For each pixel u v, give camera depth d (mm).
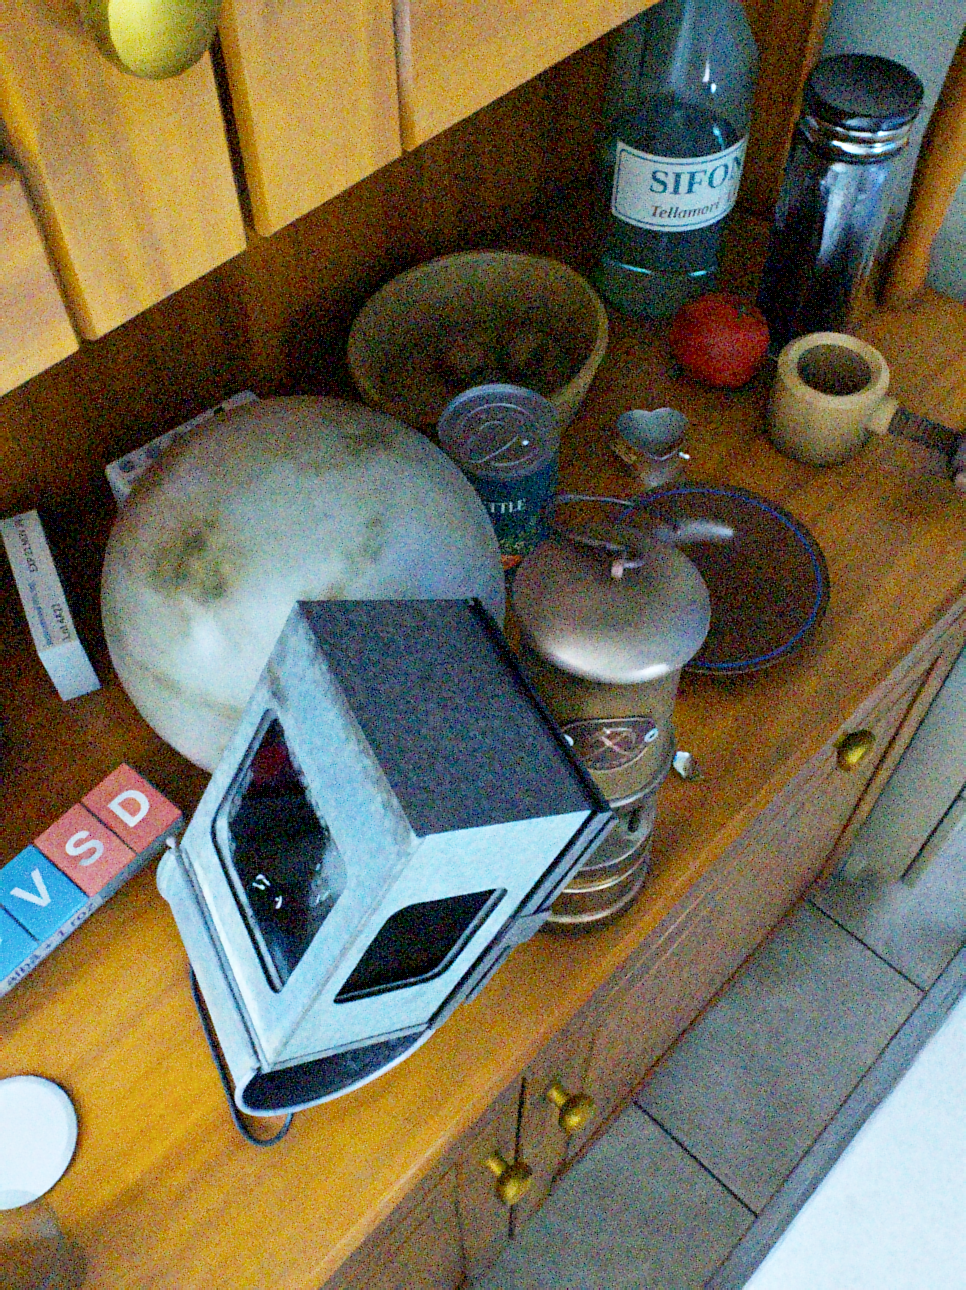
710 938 994
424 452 578
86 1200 541
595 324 784
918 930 1502
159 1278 523
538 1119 861
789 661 700
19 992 593
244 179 324
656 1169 1349
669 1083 1400
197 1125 558
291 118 319
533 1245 1306
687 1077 1404
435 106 356
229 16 288
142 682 559
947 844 1389
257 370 802
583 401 818
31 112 264
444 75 351
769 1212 1119
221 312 747
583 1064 908
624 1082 1148
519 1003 589
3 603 725
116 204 294
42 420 693
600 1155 1357
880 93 696
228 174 314
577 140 914
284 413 564
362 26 318
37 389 678
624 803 516
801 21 801
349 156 342
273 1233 533
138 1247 530
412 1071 572
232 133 314
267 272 756
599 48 869
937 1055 520
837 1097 1391
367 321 787
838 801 1091
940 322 860
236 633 525
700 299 789
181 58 249
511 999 591
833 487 774
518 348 805
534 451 658
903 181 874
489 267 827
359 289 830
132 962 601
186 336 737
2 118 264
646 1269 1293
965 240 867
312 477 535
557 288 821
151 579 539
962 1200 488
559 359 832
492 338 844
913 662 903
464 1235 948
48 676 696
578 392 765
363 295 837
